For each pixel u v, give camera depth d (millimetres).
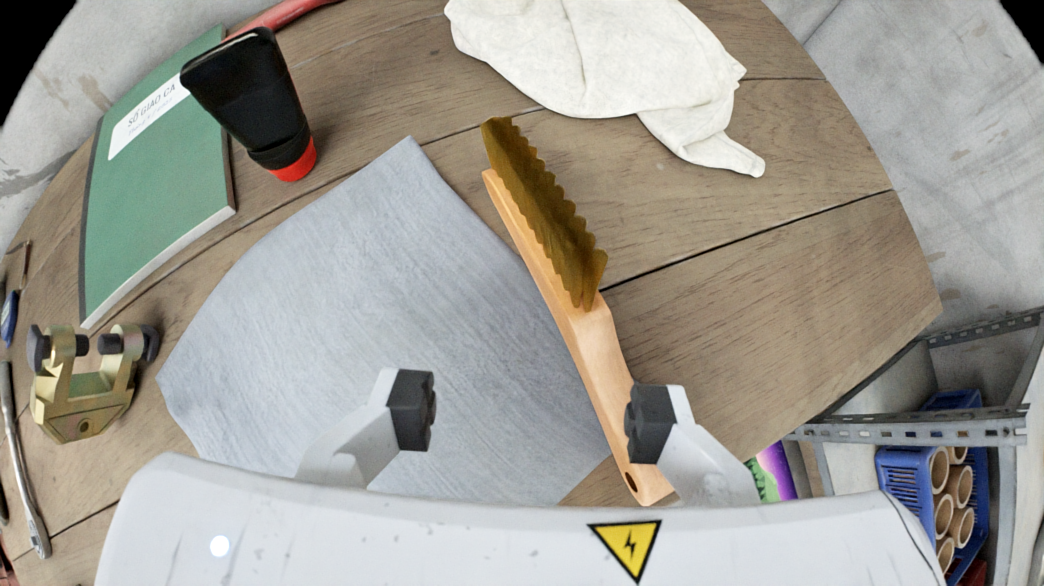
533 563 69
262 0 289
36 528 178
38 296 226
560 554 71
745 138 322
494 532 73
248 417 253
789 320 304
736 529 75
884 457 624
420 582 65
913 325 325
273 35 151
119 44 184
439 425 268
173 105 256
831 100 349
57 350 137
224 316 258
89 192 235
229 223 266
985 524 541
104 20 125
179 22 234
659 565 70
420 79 295
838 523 75
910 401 690
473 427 270
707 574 68
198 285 258
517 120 299
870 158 345
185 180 251
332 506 73
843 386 305
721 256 303
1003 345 523
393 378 115
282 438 255
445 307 276
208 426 242
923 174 608
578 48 286
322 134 282
